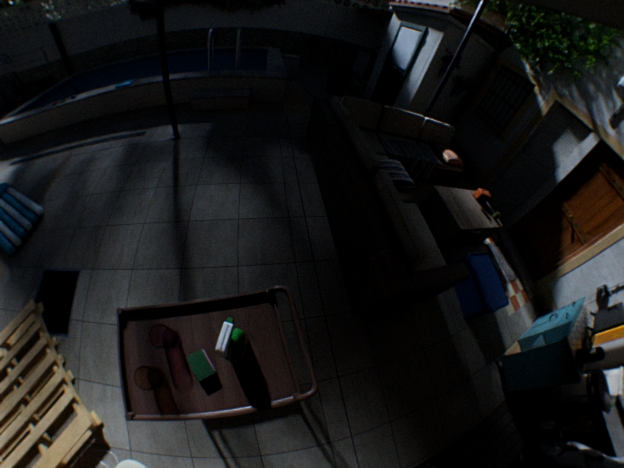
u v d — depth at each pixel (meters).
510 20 1.441
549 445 0.707
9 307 0.572
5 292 0.597
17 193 0.976
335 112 1.940
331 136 1.694
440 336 1.511
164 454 0.623
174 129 2.114
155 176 1.789
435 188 1.998
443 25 1.865
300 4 3.938
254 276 1.495
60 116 1.734
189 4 3.078
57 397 0.490
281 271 1.568
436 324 1.571
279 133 2.632
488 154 2.771
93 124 2.081
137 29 3.006
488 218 1.955
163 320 0.597
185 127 2.354
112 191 1.554
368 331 1.439
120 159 1.806
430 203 2.091
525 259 2.300
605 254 1.068
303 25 4.542
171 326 0.596
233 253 1.556
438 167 2.479
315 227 1.874
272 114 2.923
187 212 1.655
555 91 1.369
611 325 0.654
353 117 2.226
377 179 1.328
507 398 1.194
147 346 0.527
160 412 0.414
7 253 0.738
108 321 0.978
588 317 0.982
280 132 2.652
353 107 2.131
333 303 1.513
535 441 0.790
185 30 3.697
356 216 1.341
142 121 2.295
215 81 2.625
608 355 0.813
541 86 1.541
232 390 0.536
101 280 1.107
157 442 0.656
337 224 1.668
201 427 0.821
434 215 2.045
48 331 0.694
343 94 4.175
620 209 0.900
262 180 2.062
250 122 2.672
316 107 2.073
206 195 1.804
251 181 2.022
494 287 1.546
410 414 1.105
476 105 2.787
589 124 1.070
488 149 2.752
